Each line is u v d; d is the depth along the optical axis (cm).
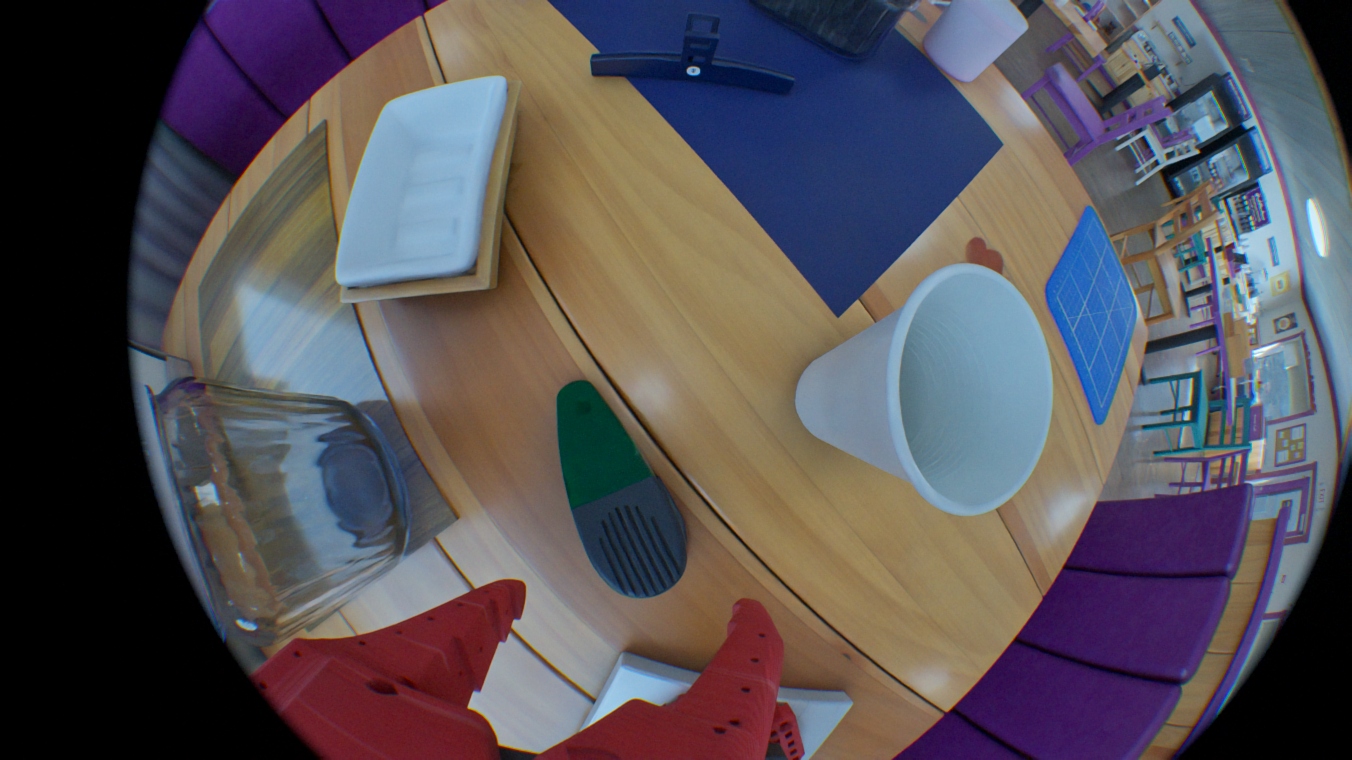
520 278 18.0
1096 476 26.2
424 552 12.9
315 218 14.1
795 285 21.8
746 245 21.6
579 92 21.3
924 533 20.3
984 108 32.8
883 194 25.2
